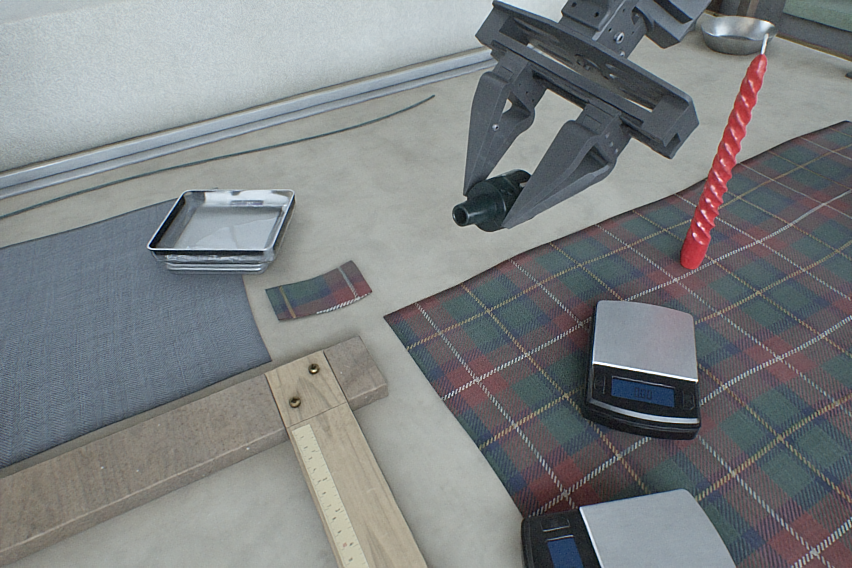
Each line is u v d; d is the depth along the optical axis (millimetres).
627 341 461
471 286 557
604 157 344
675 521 351
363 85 892
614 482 399
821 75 870
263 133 823
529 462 414
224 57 829
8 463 436
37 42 711
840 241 578
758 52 947
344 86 883
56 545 388
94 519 391
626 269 563
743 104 444
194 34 792
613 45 327
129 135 828
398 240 620
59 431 455
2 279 602
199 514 399
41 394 484
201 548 381
